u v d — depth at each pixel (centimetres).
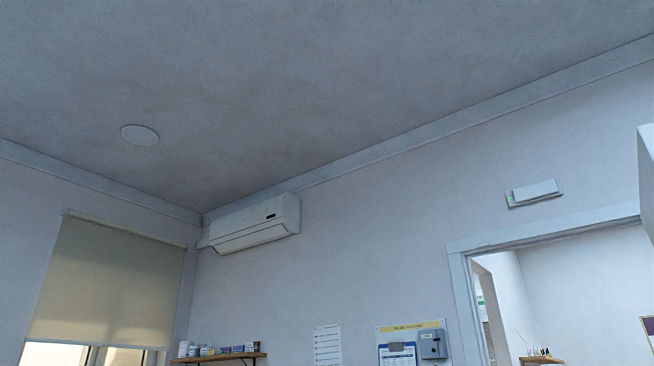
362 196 263.0
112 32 177.8
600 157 185.2
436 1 167.2
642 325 340.0
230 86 210.7
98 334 264.3
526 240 191.5
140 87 209.9
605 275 370.2
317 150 268.5
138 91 212.6
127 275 292.6
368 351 219.4
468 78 209.3
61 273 257.4
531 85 213.4
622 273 363.1
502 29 181.1
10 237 242.0
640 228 367.4
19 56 189.1
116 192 304.2
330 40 184.6
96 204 291.0
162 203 332.0
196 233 356.7
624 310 352.4
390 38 184.3
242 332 283.2
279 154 272.0
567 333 371.3
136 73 200.7
